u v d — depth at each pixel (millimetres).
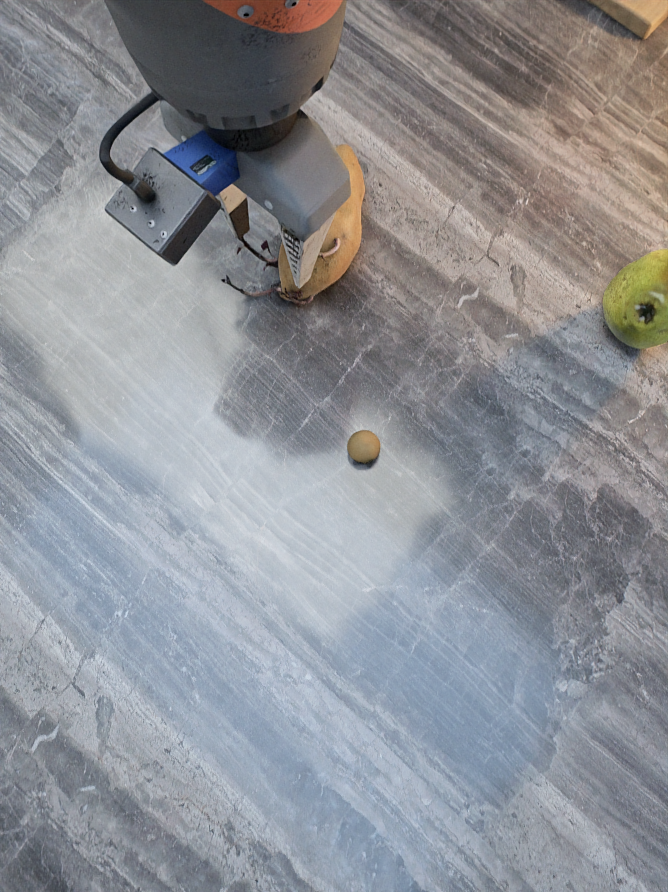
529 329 594
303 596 548
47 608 549
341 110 643
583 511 559
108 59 659
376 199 623
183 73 333
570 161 628
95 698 533
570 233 613
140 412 583
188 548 557
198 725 528
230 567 554
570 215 617
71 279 610
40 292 608
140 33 321
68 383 589
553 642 538
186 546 558
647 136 633
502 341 592
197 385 587
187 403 584
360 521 560
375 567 552
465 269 607
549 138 634
